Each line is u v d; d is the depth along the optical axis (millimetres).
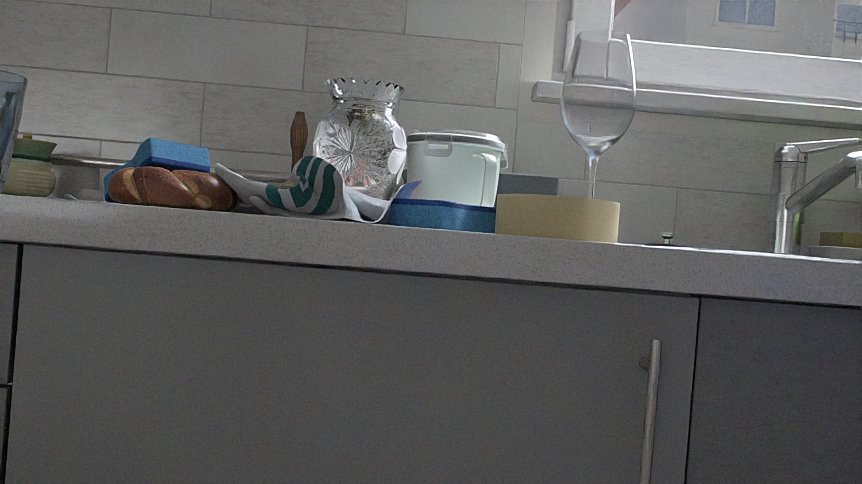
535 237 737
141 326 752
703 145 1373
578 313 765
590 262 739
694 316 768
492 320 762
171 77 1335
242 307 754
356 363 758
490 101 1357
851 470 781
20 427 749
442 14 1353
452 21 1354
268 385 756
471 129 1356
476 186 1059
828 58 1490
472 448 763
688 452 775
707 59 1479
